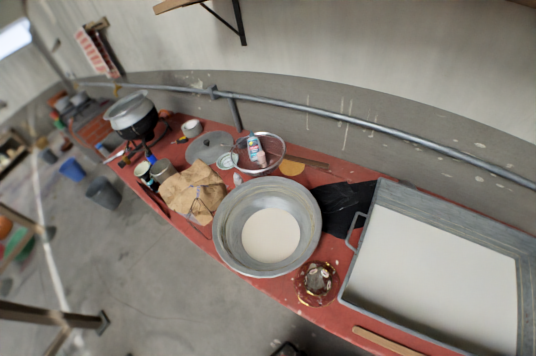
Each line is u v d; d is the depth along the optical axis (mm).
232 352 907
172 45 711
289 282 474
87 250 1422
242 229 563
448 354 294
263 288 473
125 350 912
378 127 499
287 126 747
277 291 464
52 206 1893
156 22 642
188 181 728
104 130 1777
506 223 441
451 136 410
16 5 1742
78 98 1533
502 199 411
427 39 299
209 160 798
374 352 340
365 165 670
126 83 1266
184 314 1061
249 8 449
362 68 432
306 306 431
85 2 729
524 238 313
